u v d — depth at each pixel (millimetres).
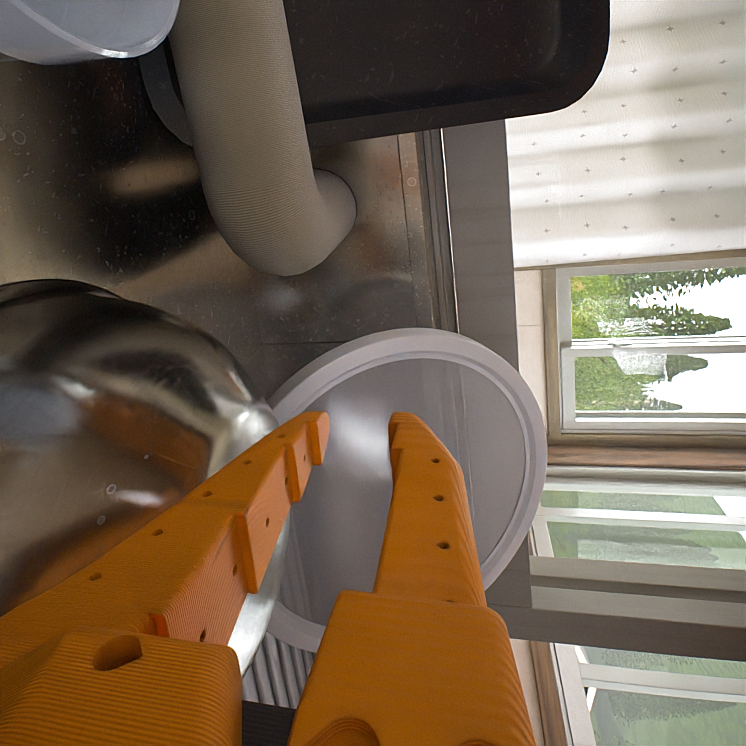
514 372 321
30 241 183
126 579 68
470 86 314
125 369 147
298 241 245
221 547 75
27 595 109
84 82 216
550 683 1158
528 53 321
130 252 237
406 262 339
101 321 160
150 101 261
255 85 216
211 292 308
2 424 122
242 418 166
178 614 64
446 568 67
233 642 148
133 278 237
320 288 357
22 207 181
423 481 85
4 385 129
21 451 120
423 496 81
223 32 209
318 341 367
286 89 227
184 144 291
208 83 214
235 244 242
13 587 108
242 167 221
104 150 225
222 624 75
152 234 254
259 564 85
